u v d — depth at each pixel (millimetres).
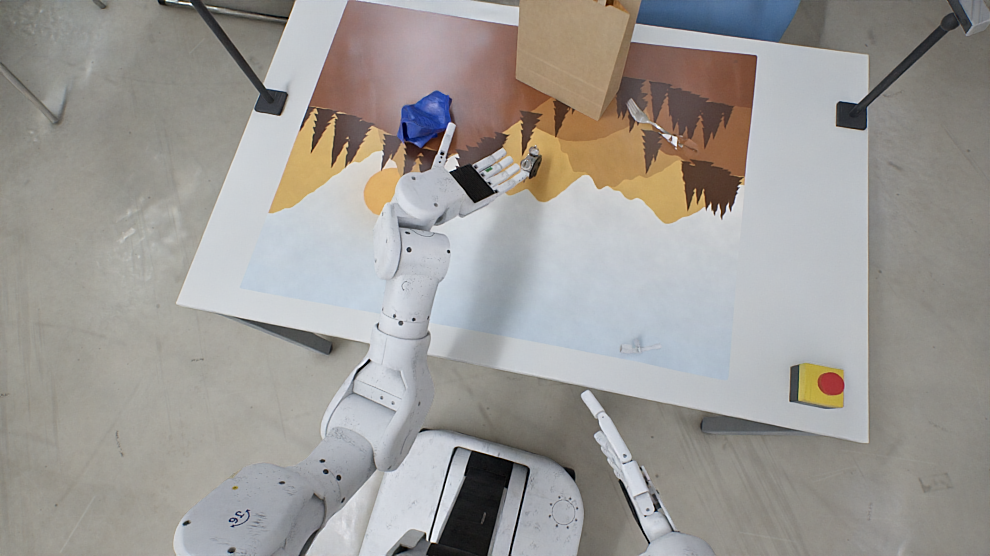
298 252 1065
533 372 981
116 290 1833
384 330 762
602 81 1034
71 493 1637
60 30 2178
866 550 1532
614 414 1663
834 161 1095
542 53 1063
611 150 1116
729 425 1417
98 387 1733
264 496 575
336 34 1226
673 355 983
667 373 974
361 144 1137
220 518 533
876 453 1610
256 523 536
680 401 959
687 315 1005
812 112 1131
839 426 939
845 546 1537
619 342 993
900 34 2064
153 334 1782
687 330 996
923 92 1984
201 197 1932
